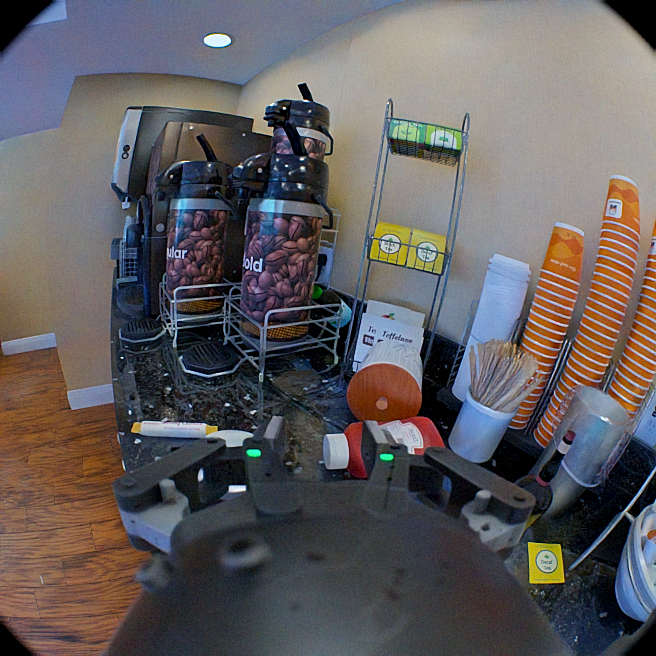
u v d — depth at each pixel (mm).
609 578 143
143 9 354
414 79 555
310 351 725
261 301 556
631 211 229
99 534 759
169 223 589
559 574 189
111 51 560
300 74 898
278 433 134
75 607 380
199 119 972
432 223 638
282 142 638
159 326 655
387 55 585
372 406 466
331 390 575
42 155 1226
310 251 550
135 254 1074
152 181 714
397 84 599
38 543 523
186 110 911
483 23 329
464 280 602
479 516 75
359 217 811
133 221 1325
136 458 319
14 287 1493
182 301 605
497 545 64
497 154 469
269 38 787
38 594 307
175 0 371
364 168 762
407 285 725
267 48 881
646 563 82
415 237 510
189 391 490
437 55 475
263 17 611
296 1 510
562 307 364
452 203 549
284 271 536
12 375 1381
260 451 100
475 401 398
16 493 653
